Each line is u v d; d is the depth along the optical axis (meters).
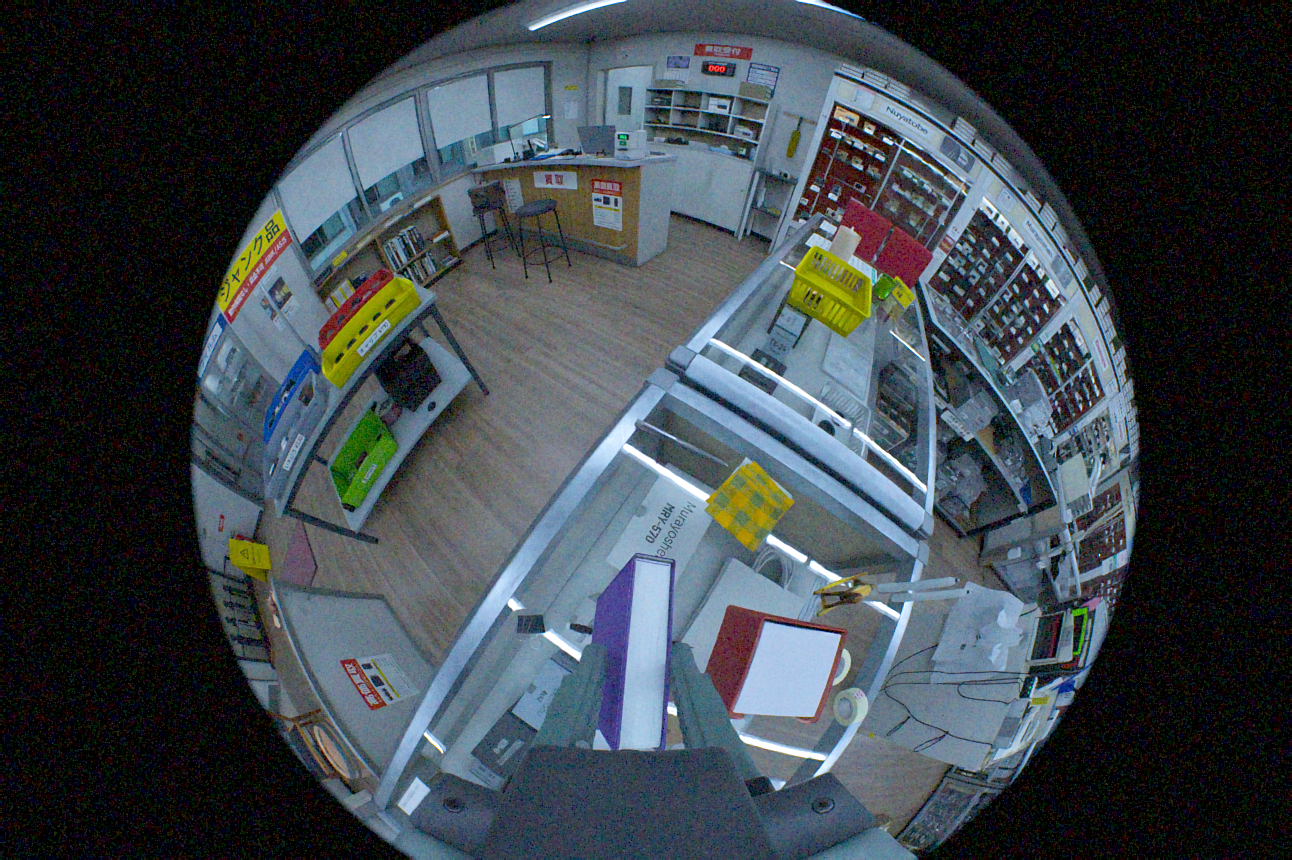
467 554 1.088
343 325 0.631
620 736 0.084
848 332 0.516
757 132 1.457
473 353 1.549
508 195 1.780
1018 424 0.600
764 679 0.193
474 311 1.718
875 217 0.638
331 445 1.159
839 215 1.699
